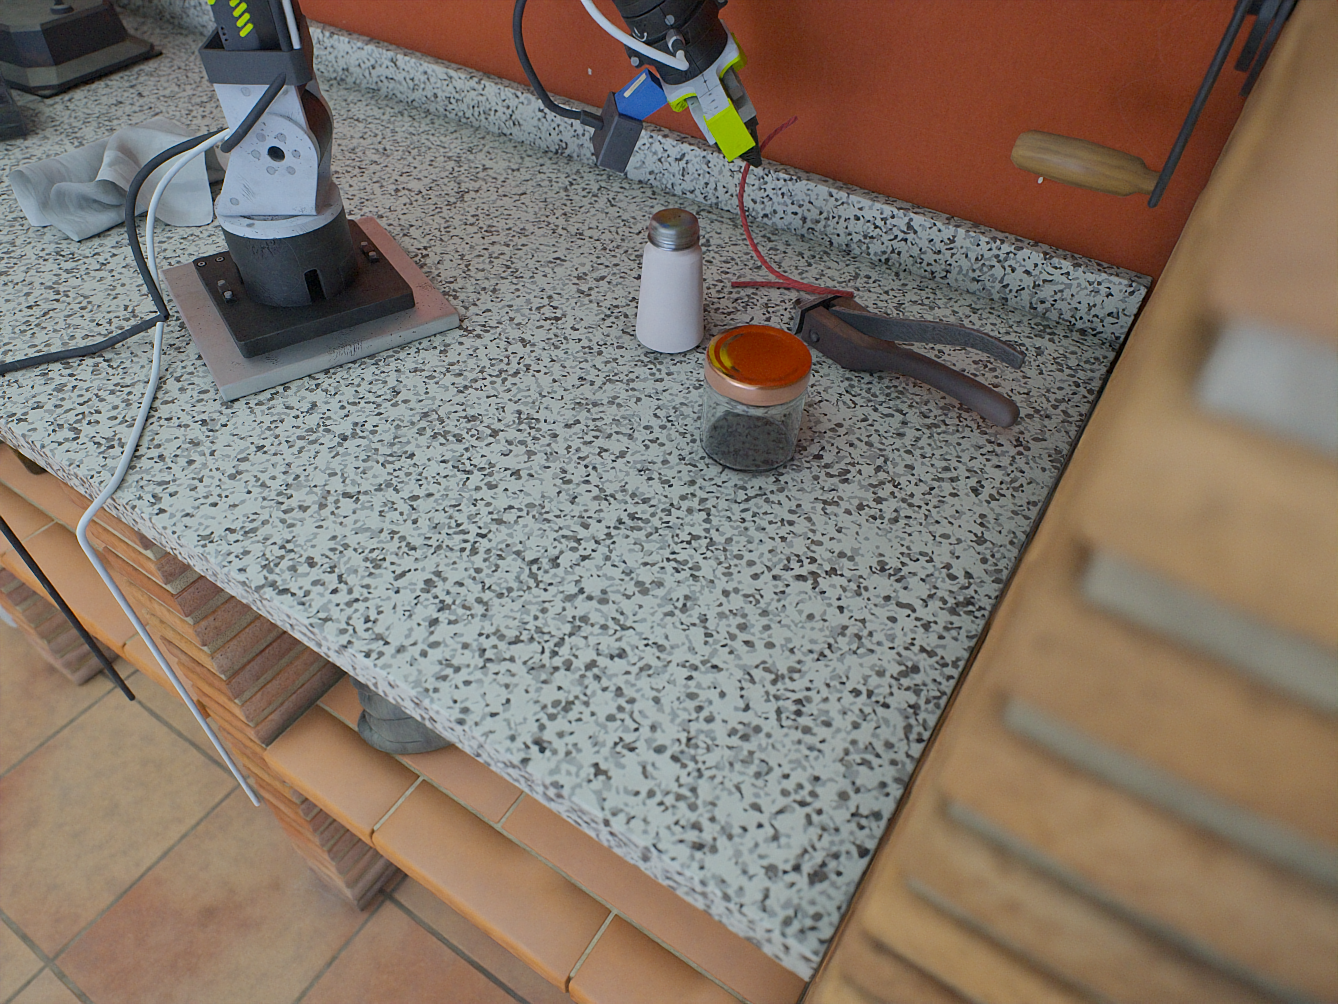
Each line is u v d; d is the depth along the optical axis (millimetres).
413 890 1318
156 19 1233
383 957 1252
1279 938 171
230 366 677
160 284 778
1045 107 703
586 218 884
